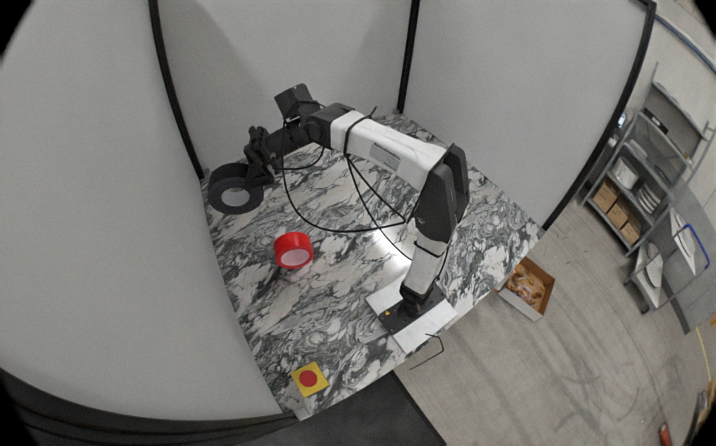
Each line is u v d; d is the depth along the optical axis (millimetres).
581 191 2394
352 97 1184
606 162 1862
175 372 186
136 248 226
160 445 72
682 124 851
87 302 100
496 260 812
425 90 1184
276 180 992
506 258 819
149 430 73
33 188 57
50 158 79
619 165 1683
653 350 1027
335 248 810
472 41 819
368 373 575
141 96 356
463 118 1069
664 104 1005
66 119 100
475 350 1300
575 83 554
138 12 291
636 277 1368
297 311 670
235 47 710
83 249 116
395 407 1087
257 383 459
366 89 1192
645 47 240
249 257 764
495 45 745
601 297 1487
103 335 104
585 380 1063
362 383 557
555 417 941
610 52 377
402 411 1072
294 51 856
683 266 1135
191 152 870
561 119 667
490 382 1165
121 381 97
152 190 347
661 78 896
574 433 818
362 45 991
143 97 370
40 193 66
